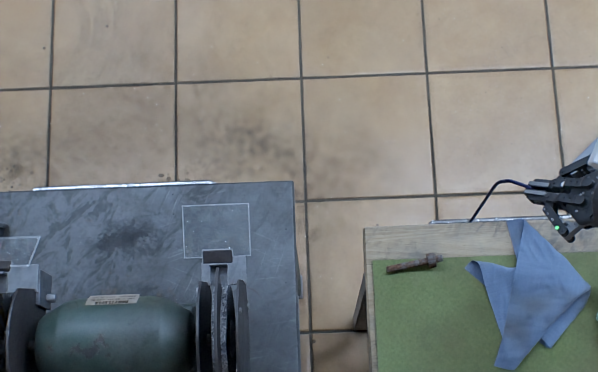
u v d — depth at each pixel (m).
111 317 1.262
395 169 2.473
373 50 2.556
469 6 2.584
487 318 1.473
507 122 2.500
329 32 2.571
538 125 2.497
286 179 2.470
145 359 1.248
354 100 2.522
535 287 1.471
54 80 2.547
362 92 2.527
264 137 2.499
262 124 2.508
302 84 2.537
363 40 2.564
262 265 1.502
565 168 1.269
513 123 2.500
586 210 1.209
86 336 1.250
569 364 1.454
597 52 2.546
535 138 2.488
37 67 2.557
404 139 2.493
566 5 2.581
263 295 1.490
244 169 2.478
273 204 1.526
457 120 2.504
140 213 1.526
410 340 1.466
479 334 1.467
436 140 2.491
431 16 2.578
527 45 2.554
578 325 1.469
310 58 2.553
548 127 2.495
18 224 1.524
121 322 1.257
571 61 2.541
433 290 1.485
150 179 2.475
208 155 2.489
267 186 1.534
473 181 2.462
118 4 2.600
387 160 2.479
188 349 1.273
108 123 2.515
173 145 2.497
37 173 2.483
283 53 2.558
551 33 2.562
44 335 1.266
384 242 1.509
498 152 2.480
